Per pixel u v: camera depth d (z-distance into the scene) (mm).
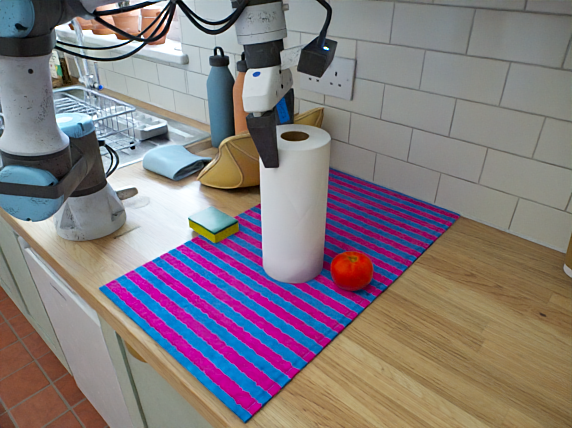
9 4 467
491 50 692
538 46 646
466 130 772
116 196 802
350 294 639
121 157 1090
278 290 646
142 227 802
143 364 770
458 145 794
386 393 498
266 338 565
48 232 785
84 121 701
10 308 1882
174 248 738
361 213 842
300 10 911
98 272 687
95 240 764
